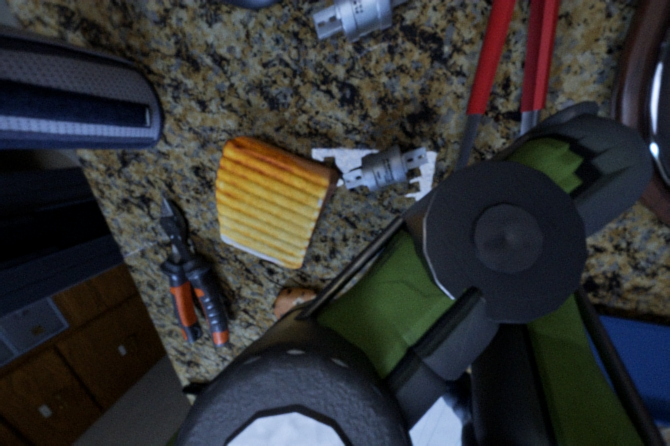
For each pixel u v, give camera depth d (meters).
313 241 0.223
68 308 0.996
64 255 0.476
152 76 0.186
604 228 0.172
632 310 0.194
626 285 0.186
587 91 0.142
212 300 0.254
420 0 0.139
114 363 1.185
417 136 0.169
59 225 0.476
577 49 0.135
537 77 0.127
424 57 0.150
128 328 1.238
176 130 0.202
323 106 0.173
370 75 0.159
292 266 0.213
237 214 0.199
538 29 0.128
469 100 0.142
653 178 0.143
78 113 0.147
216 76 0.177
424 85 0.156
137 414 1.175
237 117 0.187
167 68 0.182
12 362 0.860
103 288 1.111
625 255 0.177
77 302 1.018
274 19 0.156
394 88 0.160
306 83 0.168
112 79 0.162
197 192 0.224
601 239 0.176
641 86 0.127
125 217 0.254
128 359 1.251
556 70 0.141
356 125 0.174
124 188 0.238
